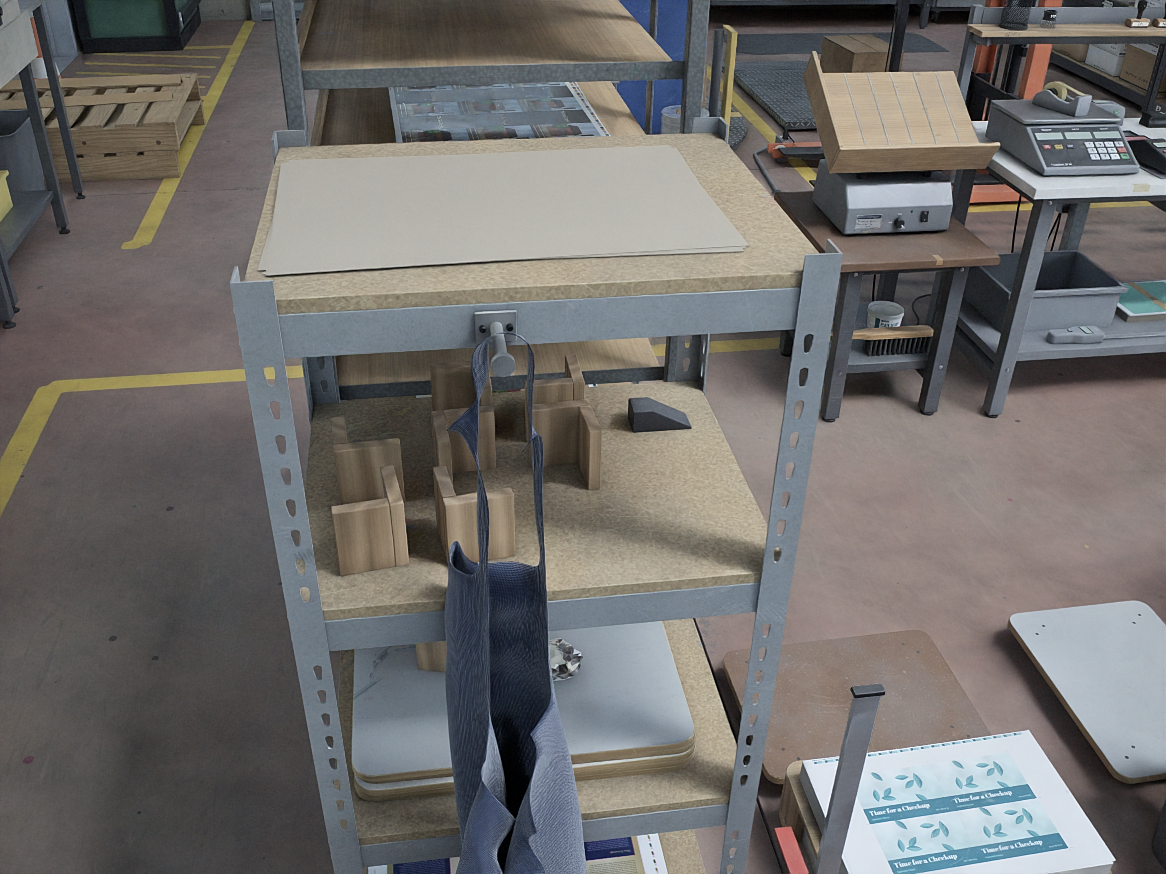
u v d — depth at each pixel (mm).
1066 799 1823
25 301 3881
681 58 4323
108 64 6735
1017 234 4551
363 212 1171
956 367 3560
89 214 4596
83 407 3271
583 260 1078
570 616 1259
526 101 1842
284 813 2045
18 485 2925
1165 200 3154
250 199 4762
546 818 1338
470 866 1234
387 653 1624
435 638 1247
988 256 2979
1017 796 1827
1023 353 3234
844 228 3051
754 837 2016
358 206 1186
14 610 2506
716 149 1380
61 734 2195
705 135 1429
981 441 3182
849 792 1389
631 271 1058
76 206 4674
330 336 1022
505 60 1509
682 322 1071
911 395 3402
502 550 1276
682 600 1272
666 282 1045
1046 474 3041
